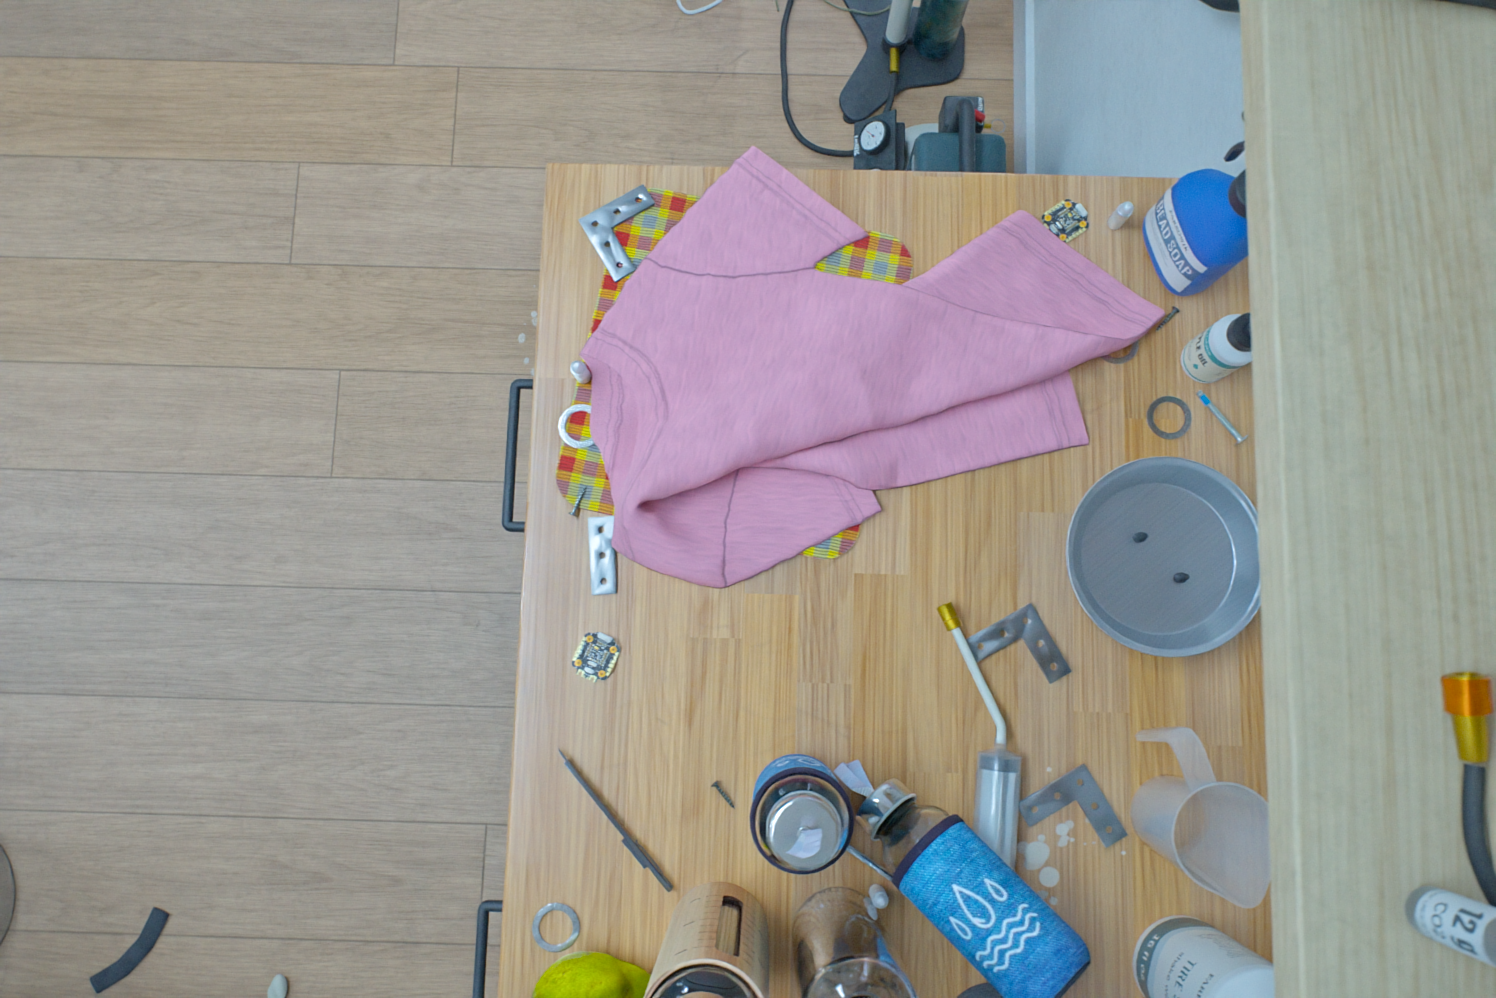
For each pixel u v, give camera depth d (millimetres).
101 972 1695
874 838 806
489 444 1815
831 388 846
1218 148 1045
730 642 855
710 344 881
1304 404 462
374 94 1902
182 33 1920
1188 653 816
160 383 1832
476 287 1852
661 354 880
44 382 1833
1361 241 472
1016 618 853
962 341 874
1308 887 435
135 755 1747
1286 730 447
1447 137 478
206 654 1769
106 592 1784
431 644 1769
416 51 1913
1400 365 464
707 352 880
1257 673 850
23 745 1751
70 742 1751
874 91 1881
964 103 1517
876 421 853
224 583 1785
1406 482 457
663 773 842
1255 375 485
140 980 1700
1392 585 451
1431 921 410
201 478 1809
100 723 1755
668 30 1915
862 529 867
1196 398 881
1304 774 441
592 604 860
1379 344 465
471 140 1889
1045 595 859
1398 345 465
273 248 1864
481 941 917
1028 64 1808
